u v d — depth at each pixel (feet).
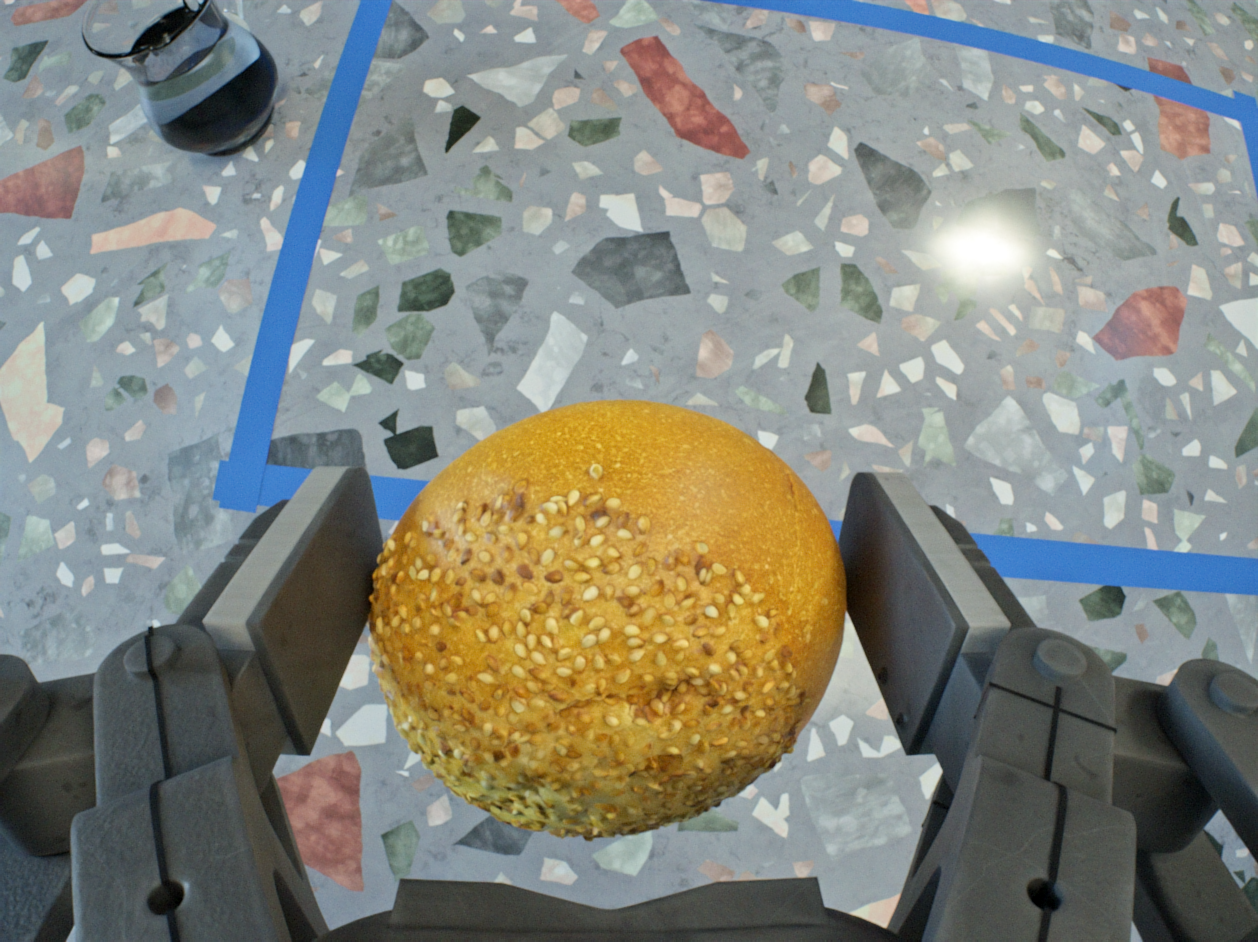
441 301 1.090
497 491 0.282
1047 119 1.191
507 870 0.931
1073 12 1.253
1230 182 1.184
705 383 1.072
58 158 1.139
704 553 0.271
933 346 1.093
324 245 1.106
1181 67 1.238
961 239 1.133
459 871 0.929
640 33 1.201
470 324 1.083
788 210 1.134
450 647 0.277
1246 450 1.075
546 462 0.280
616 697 0.277
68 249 1.101
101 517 1.011
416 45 1.189
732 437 0.302
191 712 0.182
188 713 0.182
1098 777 0.170
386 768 0.954
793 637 0.293
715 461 0.287
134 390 1.052
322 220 1.114
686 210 1.129
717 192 1.137
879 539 0.304
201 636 0.210
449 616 0.275
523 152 1.145
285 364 1.064
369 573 0.332
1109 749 0.178
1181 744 0.192
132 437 1.037
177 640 0.207
